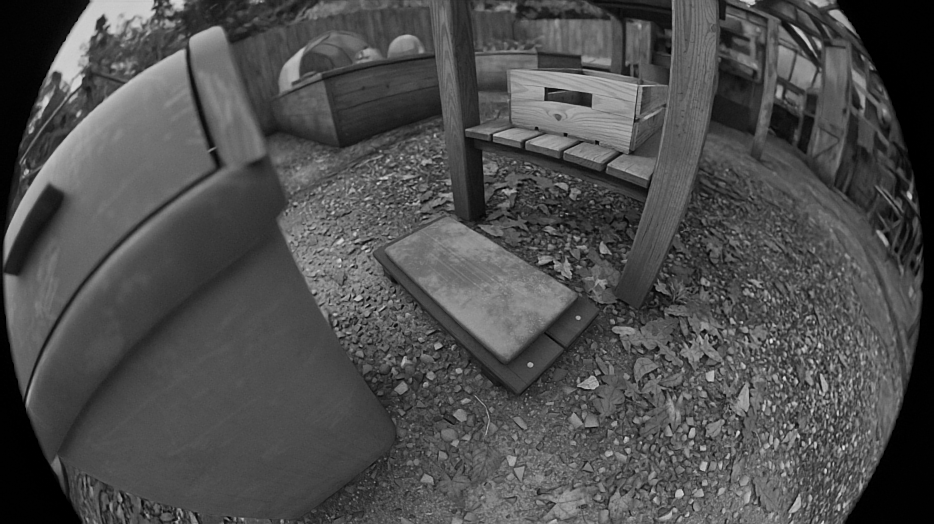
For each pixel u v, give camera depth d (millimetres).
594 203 793
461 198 719
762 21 537
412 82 1621
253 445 148
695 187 854
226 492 133
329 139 1596
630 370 398
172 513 165
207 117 78
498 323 416
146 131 59
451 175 696
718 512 174
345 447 250
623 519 227
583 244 648
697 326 422
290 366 154
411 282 530
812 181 1121
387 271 582
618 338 449
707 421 294
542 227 718
